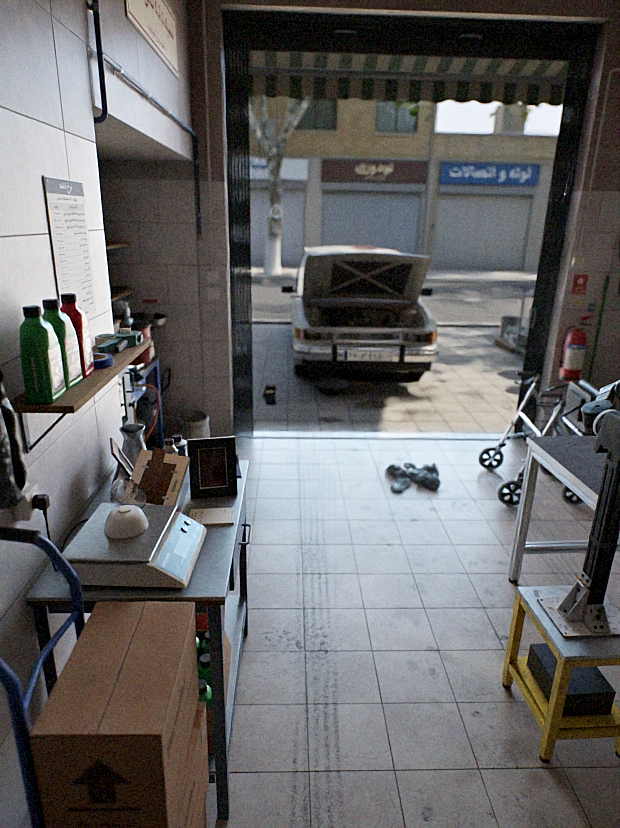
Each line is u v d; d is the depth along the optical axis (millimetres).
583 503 3813
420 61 5369
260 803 1818
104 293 2070
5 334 1353
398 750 2009
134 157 3721
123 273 4139
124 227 4034
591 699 1966
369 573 3009
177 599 1474
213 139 3908
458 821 1776
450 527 3478
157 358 3866
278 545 3246
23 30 1429
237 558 1839
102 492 2012
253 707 2172
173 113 3109
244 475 2169
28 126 1461
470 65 5428
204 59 3726
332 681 2302
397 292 6542
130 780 1065
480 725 2116
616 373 4574
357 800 1834
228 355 4420
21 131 1424
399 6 3684
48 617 1612
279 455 4471
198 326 4287
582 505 3786
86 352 1560
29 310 1284
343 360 5911
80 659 1201
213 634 1528
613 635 1908
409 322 6502
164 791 1079
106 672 1169
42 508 1421
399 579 2965
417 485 4018
